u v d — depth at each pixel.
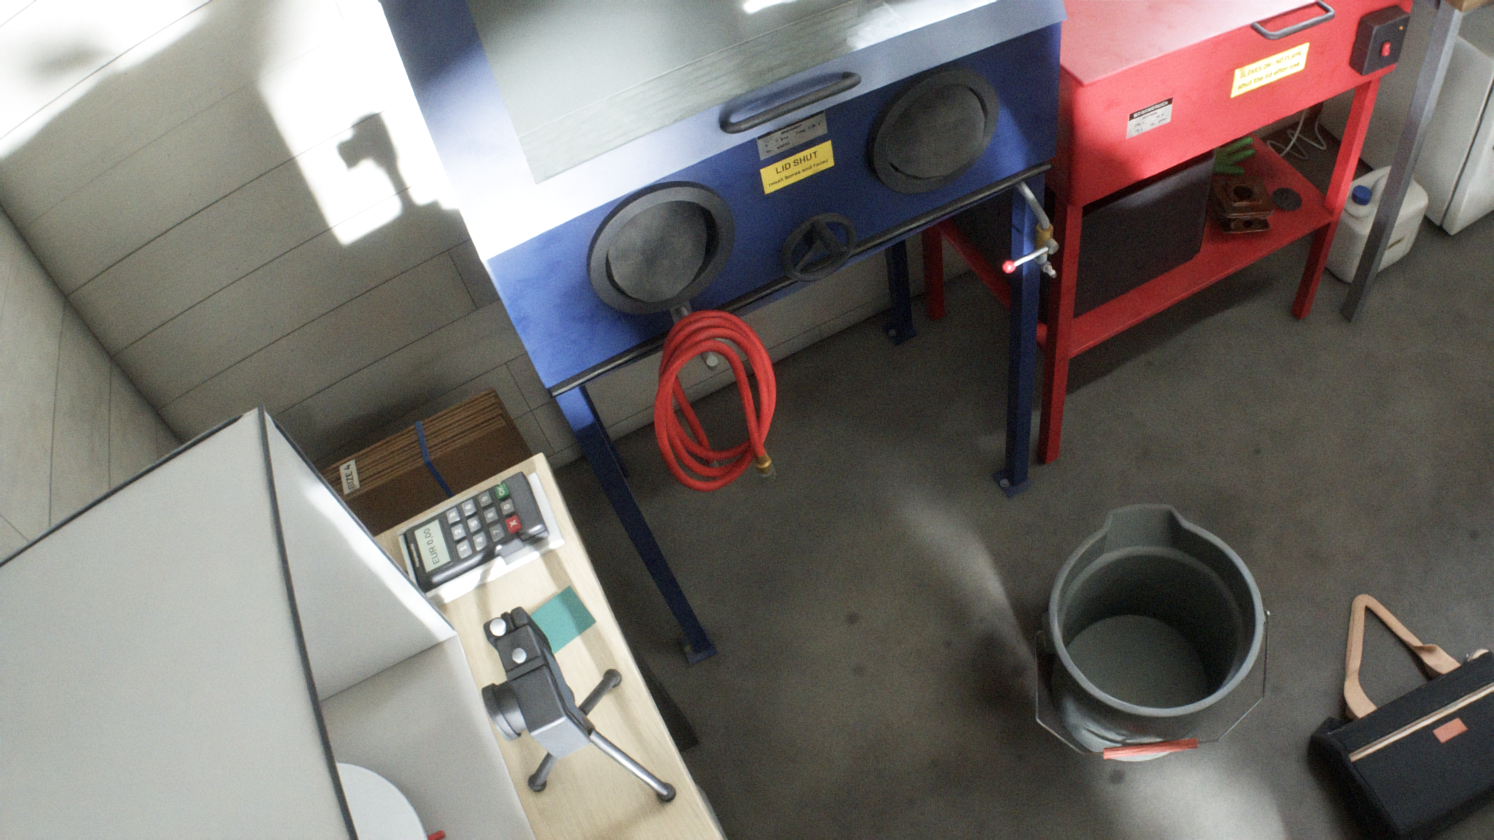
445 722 0.936
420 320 1.617
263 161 1.257
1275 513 1.915
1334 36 1.478
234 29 1.100
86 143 1.051
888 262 2.059
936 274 2.131
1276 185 1.996
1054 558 1.890
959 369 2.158
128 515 0.623
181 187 1.195
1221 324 2.195
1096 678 1.739
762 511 1.980
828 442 2.067
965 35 1.118
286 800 0.499
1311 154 2.516
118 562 0.598
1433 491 1.915
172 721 0.526
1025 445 1.886
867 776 1.662
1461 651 1.708
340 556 0.828
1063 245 1.543
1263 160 2.042
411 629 0.949
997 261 1.855
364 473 1.491
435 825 0.870
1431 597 1.780
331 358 1.557
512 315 1.060
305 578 0.819
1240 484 1.958
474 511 1.045
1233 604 1.565
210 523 0.617
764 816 1.625
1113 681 1.733
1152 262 1.812
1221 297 2.240
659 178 1.029
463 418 1.546
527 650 0.765
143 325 1.288
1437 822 1.428
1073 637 1.779
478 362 1.751
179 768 0.506
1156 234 1.756
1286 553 1.862
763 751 1.695
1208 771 1.628
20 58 0.906
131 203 1.155
